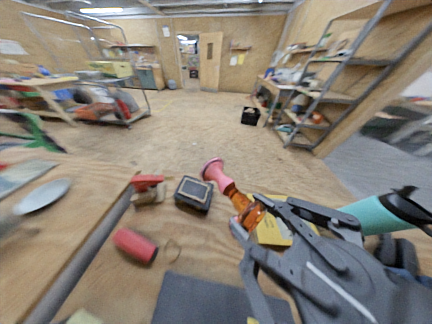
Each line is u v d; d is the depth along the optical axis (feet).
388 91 3.289
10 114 2.170
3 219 0.907
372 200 0.931
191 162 5.000
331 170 4.802
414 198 3.883
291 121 7.629
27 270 0.801
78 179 1.395
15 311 0.673
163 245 1.095
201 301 0.797
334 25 5.310
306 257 0.303
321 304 0.228
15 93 8.844
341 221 0.335
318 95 4.364
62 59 12.021
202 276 0.945
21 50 9.580
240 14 10.685
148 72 13.924
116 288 0.887
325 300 0.224
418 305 0.166
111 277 0.930
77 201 1.185
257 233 1.116
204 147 5.859
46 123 7.531
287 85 6.610
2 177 1.353
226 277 0.943
